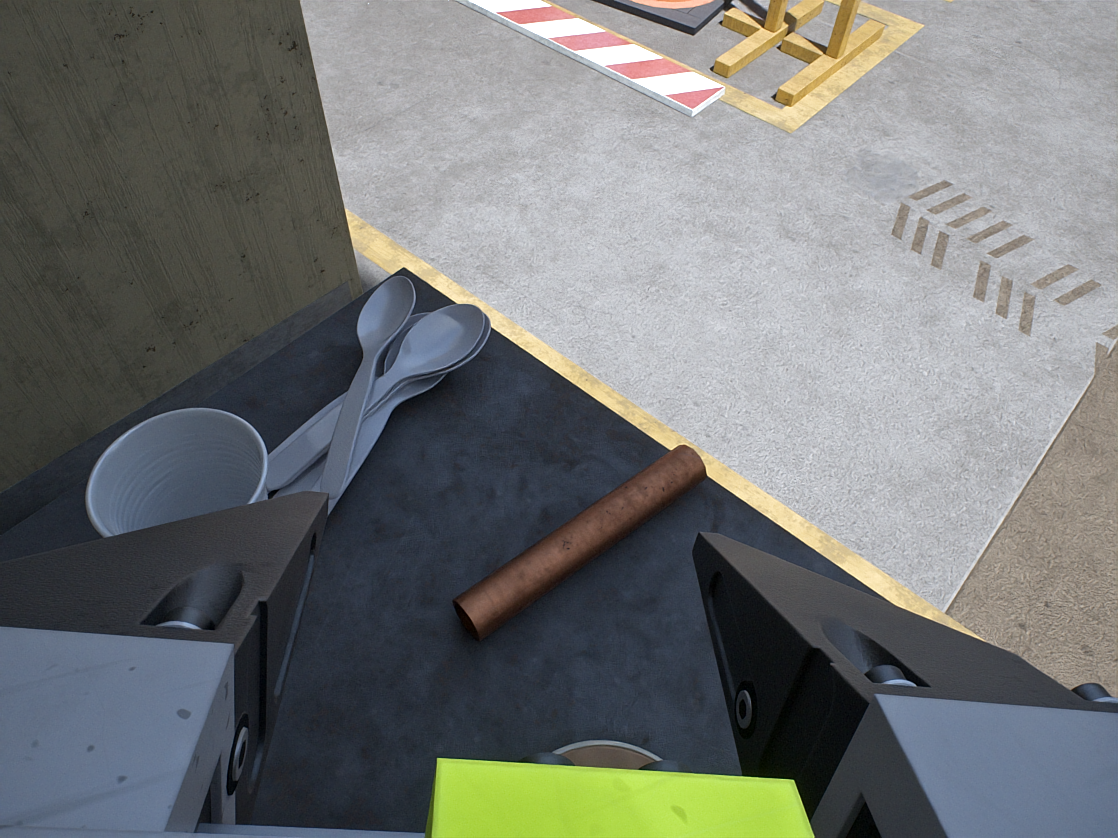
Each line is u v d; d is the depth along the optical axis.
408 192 1.544
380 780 0.339
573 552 0.383
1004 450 1.224
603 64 1.800
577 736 0.352
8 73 0.658
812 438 1.226
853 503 1.160
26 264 0.755
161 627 0.086
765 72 1.834
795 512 1.148
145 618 0.088
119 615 0.088
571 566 0.384
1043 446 1.231
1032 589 1.088
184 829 0.071
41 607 0.087
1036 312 1.402
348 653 0.371
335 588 0.390
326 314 1.086
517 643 0.376
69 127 0.715
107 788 0.067
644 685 0.367
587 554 0.387
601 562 0.402
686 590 0.395
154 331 0.901
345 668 0.367
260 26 0.792
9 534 0.402
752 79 1.815
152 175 0.797
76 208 0.760
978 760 0.086
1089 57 1.913
